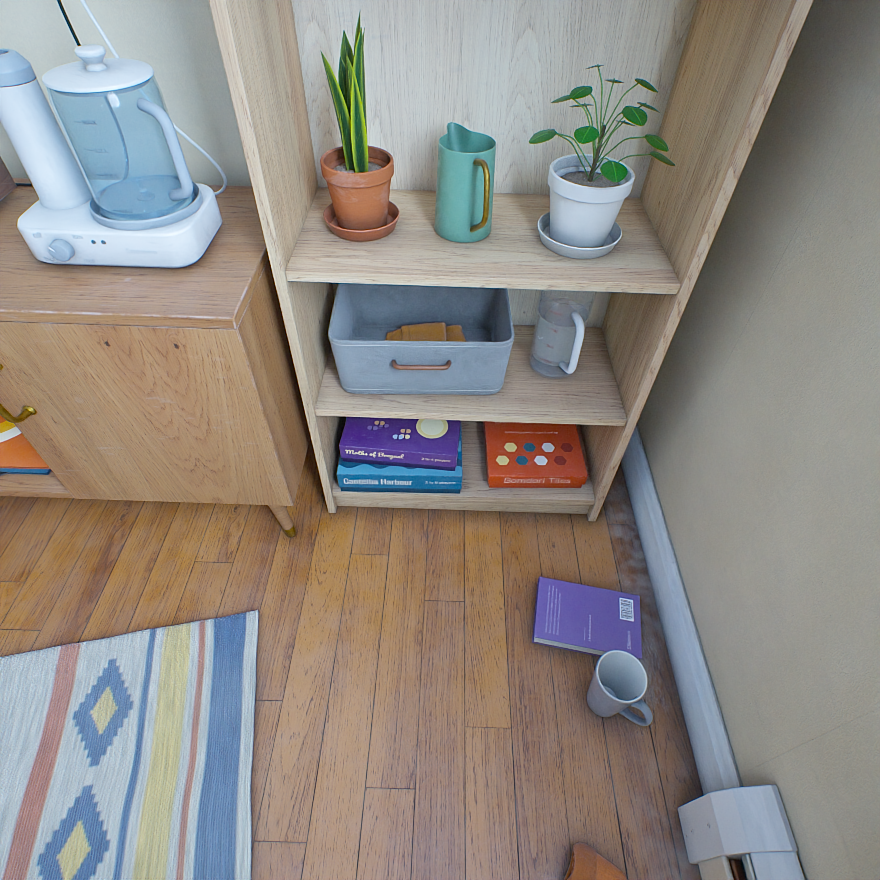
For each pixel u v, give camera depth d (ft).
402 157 3.145
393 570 3.867
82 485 3.413
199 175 3.366
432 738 3.163
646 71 2.804
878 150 1.999
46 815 2.856
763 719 2.580
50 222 2.542
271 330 2.972
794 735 2.356
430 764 3.075
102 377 2.728
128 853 2.762
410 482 3.910
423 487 3.954
